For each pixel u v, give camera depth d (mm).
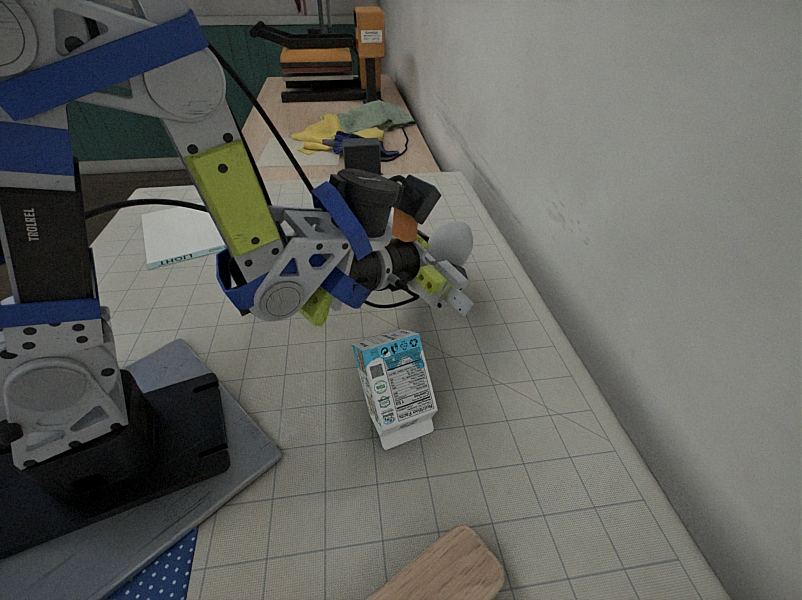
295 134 1398
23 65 195
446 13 1116
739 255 332
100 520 359
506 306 599
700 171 361
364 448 425
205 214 800
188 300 604
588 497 388
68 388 297
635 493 391
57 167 231
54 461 324
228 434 425
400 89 2069
